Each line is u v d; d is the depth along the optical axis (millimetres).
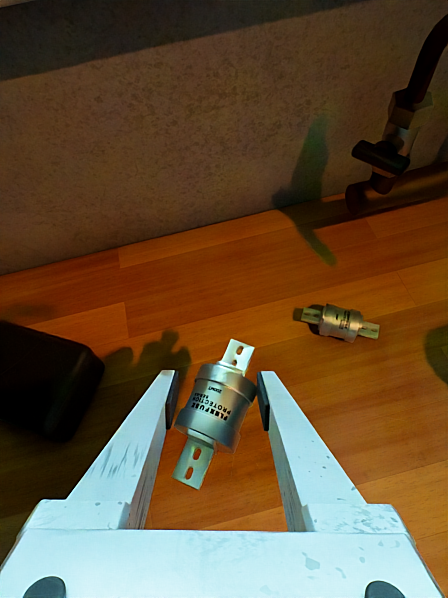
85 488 96
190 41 263
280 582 59
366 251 391
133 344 361
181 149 336
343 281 375
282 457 119
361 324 321
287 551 65
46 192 341
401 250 388
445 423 302
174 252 411
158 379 168
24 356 314
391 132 259
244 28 264
